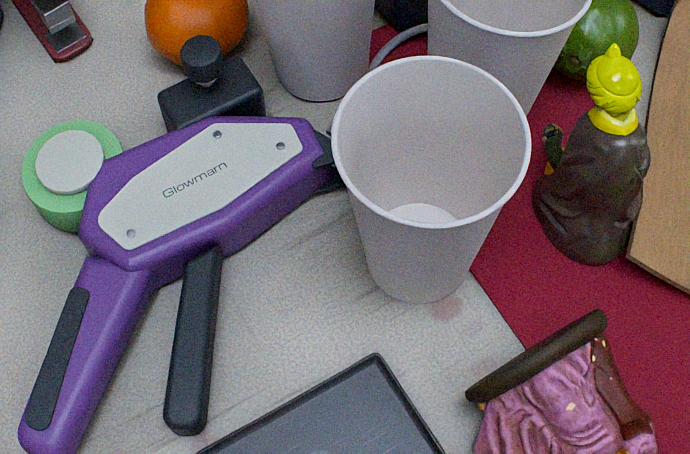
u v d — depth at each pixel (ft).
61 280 1.519
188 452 1.394
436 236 1.164
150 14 1.613
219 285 1.473
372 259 1.405
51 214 1.472
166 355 1.466
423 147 1.417
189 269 1.422
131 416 1.416
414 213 1.567
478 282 1.541
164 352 1.468
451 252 1.249
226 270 1.539
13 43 1.752
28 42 1.753
